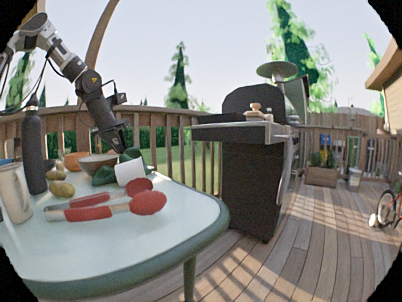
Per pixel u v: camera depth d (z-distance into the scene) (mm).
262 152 816
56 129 454
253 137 508
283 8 4198
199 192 287
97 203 183
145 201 177
